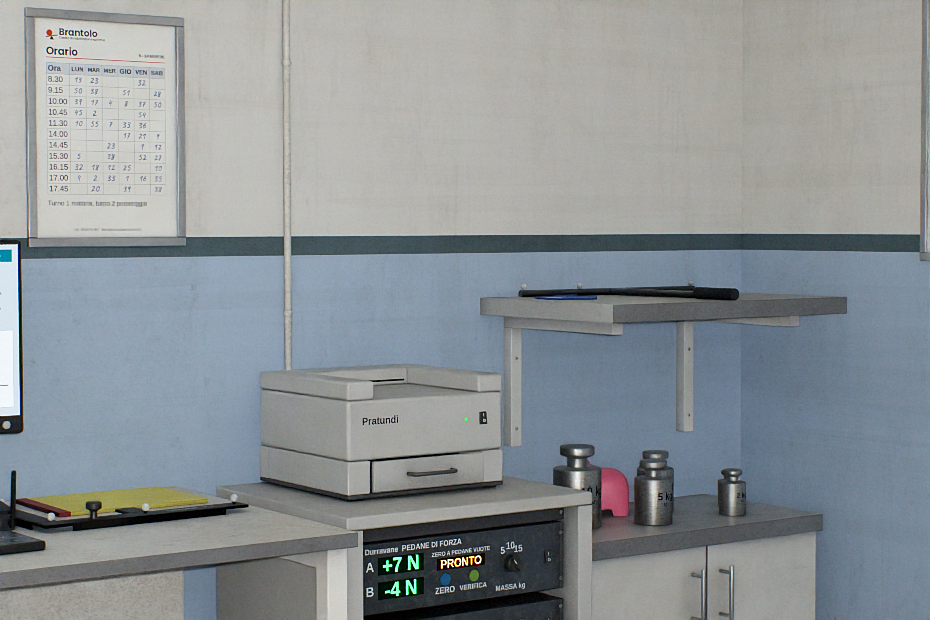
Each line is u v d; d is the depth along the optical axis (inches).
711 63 181.28
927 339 165.64
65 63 143.05
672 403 180.06
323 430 141.54
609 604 157.00
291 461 145.62
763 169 181.70
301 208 155.71
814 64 175.79
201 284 150.66
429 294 163.39
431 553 137.76
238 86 151.90
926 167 164.65
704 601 160.99
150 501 138.80
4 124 140.70
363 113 158.82
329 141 157.01
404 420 141.53
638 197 176.64
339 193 157.76
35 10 141.26
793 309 163.08
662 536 159.05
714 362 182.99
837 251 174.09
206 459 151.52
